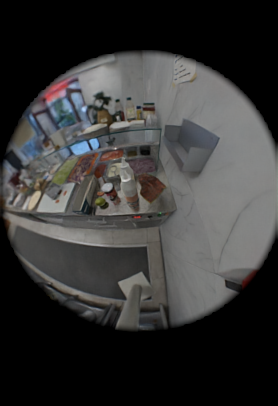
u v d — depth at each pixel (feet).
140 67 1.975
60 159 2.935
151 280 2.622
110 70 2.392
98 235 3.914
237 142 0.331
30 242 2.997
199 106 0.541
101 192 1.902
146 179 1.994
